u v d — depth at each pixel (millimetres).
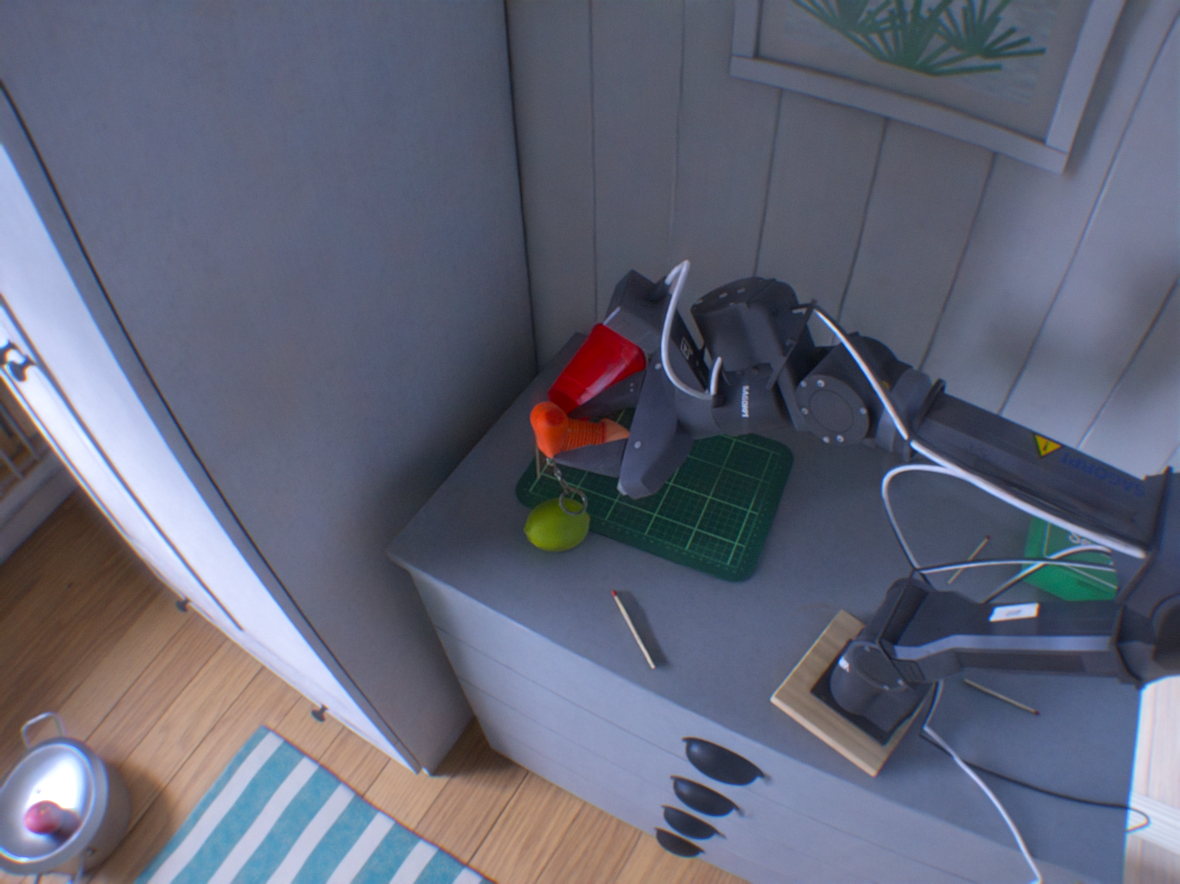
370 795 1384
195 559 1007
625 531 821
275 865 1259
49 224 399
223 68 474
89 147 403
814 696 669
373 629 1004
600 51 736
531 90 816
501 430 931
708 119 732
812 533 817
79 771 1244
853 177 692
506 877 1275
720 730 673
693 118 741
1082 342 664
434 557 804
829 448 902
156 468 710
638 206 862
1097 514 353
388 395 844
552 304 1063
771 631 736
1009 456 387
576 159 858
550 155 873
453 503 854
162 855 1242
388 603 1018
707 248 853
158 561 1376
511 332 1054
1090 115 514
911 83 586
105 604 1669
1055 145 535
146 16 396
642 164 817
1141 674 370
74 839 1135
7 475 1643
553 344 1125
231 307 584
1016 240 638
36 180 378
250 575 757
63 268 427
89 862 1185
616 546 811
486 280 941
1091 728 629
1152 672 358
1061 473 369
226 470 647
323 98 579
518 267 1001
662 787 970
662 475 546
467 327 944
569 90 791
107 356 501
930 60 561
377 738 1236
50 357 699
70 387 733
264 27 489
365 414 817
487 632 856
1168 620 325
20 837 1138
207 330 569
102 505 1356
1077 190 566
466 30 703
